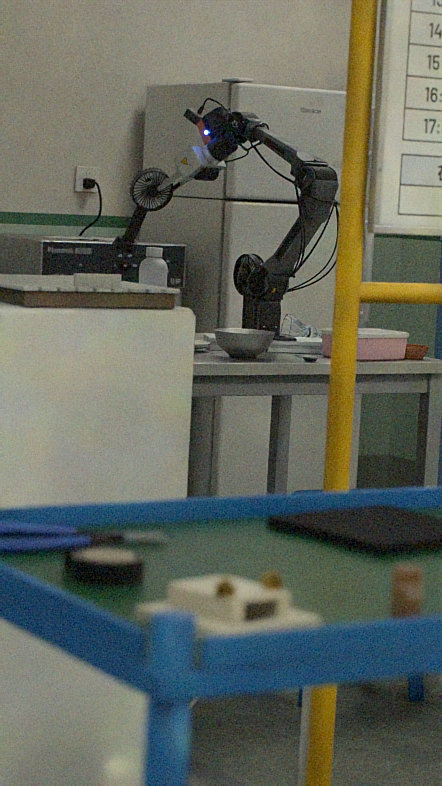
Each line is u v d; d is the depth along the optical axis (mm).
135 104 6495
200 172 4590
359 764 3766
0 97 6235
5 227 6300
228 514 1650
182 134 6242
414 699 4253
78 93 6379
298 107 6063
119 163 6490
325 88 6885
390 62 2723
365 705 4201
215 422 6084
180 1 6537
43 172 6348
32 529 1510
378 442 7199
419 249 7051
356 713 4133
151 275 4743
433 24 2754
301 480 6243
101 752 3012
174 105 6285
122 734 3028
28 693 2932
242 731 3952
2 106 6243
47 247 5799
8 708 2917
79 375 2911
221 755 3778
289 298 6133
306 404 6217
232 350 4259
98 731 3005
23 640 2916
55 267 5821
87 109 6403
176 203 6281
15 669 2915
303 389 4291
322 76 6872
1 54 6219
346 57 6916
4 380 2847
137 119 6506
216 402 6078
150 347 2970
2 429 2855
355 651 1191
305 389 4294
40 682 2940
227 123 4538
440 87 2774
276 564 1457
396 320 7174
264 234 6055
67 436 2913
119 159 6488
